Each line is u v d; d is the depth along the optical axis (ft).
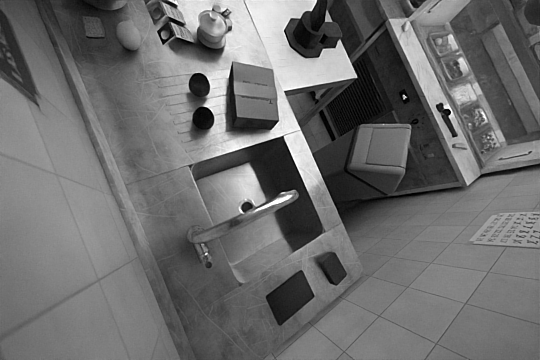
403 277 2.287
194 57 2.267
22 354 0.442
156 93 2.038
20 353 0.439
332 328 2.014
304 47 3.065
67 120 1.227
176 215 1.888
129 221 1.500
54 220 0.729
